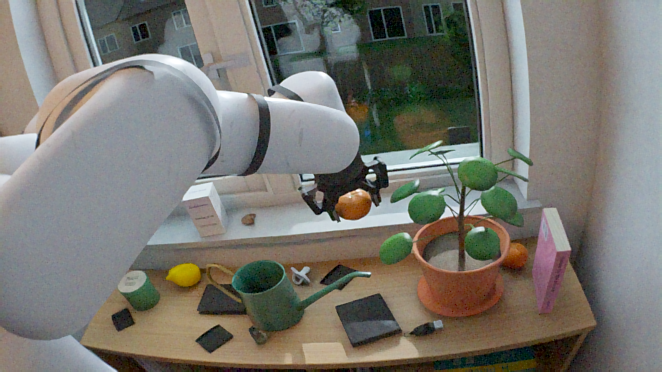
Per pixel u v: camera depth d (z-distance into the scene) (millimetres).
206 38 772
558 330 616
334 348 704
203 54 787
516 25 641
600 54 612
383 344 693
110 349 753
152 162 184
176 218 1018
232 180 978
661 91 441
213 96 227
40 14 700
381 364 667
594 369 723
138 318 841
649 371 461
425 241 748
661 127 466
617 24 510
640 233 575
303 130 368
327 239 915
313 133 376
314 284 872
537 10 584
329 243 922
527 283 743
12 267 116
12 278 115
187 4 725
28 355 169
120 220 169
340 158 426
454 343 659
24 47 674
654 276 514
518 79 724
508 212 561
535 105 694
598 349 723
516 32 654
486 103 812
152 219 191
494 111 813
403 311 757
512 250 771
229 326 793
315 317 784
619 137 625
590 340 781
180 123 199
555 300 637
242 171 361
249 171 358
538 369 805
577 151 741
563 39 608
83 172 150
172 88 196
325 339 728
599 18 567
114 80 175
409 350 668
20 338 172
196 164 217
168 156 193
